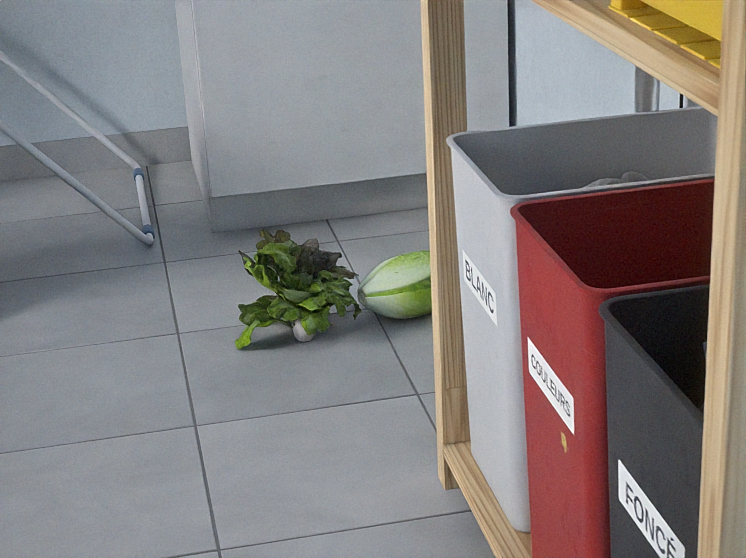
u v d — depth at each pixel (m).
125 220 2.690
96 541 1.780
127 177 3.147
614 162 1.707
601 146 1.696
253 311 2.230
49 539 1.790
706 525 0.972
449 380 1.792
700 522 0.983
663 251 1.473
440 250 1.722
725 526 0.950
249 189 2.709
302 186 2.729
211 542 1.765
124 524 1.814
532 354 1.420
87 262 2.677
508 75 2.791
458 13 1.615
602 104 2.279
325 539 1.759
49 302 2.506
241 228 2.799
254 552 1.740
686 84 0.915
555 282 1.303
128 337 2.350
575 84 2.398
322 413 2.067
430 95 1.646
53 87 3.120
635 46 0.994
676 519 1.078
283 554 1.733
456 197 1.651
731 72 0.845
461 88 1.650
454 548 1.726
